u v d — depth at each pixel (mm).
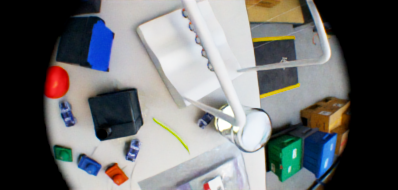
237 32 304
